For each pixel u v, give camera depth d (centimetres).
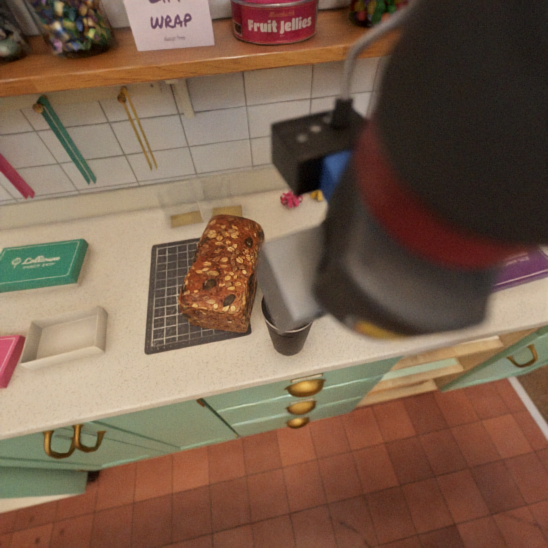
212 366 56.4
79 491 107.3
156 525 111.7
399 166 8.3
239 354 57.7
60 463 89.7
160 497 116.7
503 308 62.1
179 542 108.7
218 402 66.9
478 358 99.5
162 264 71.2
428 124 6.9
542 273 62.1
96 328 57.6
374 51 46.2
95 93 58.9
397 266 10.7
